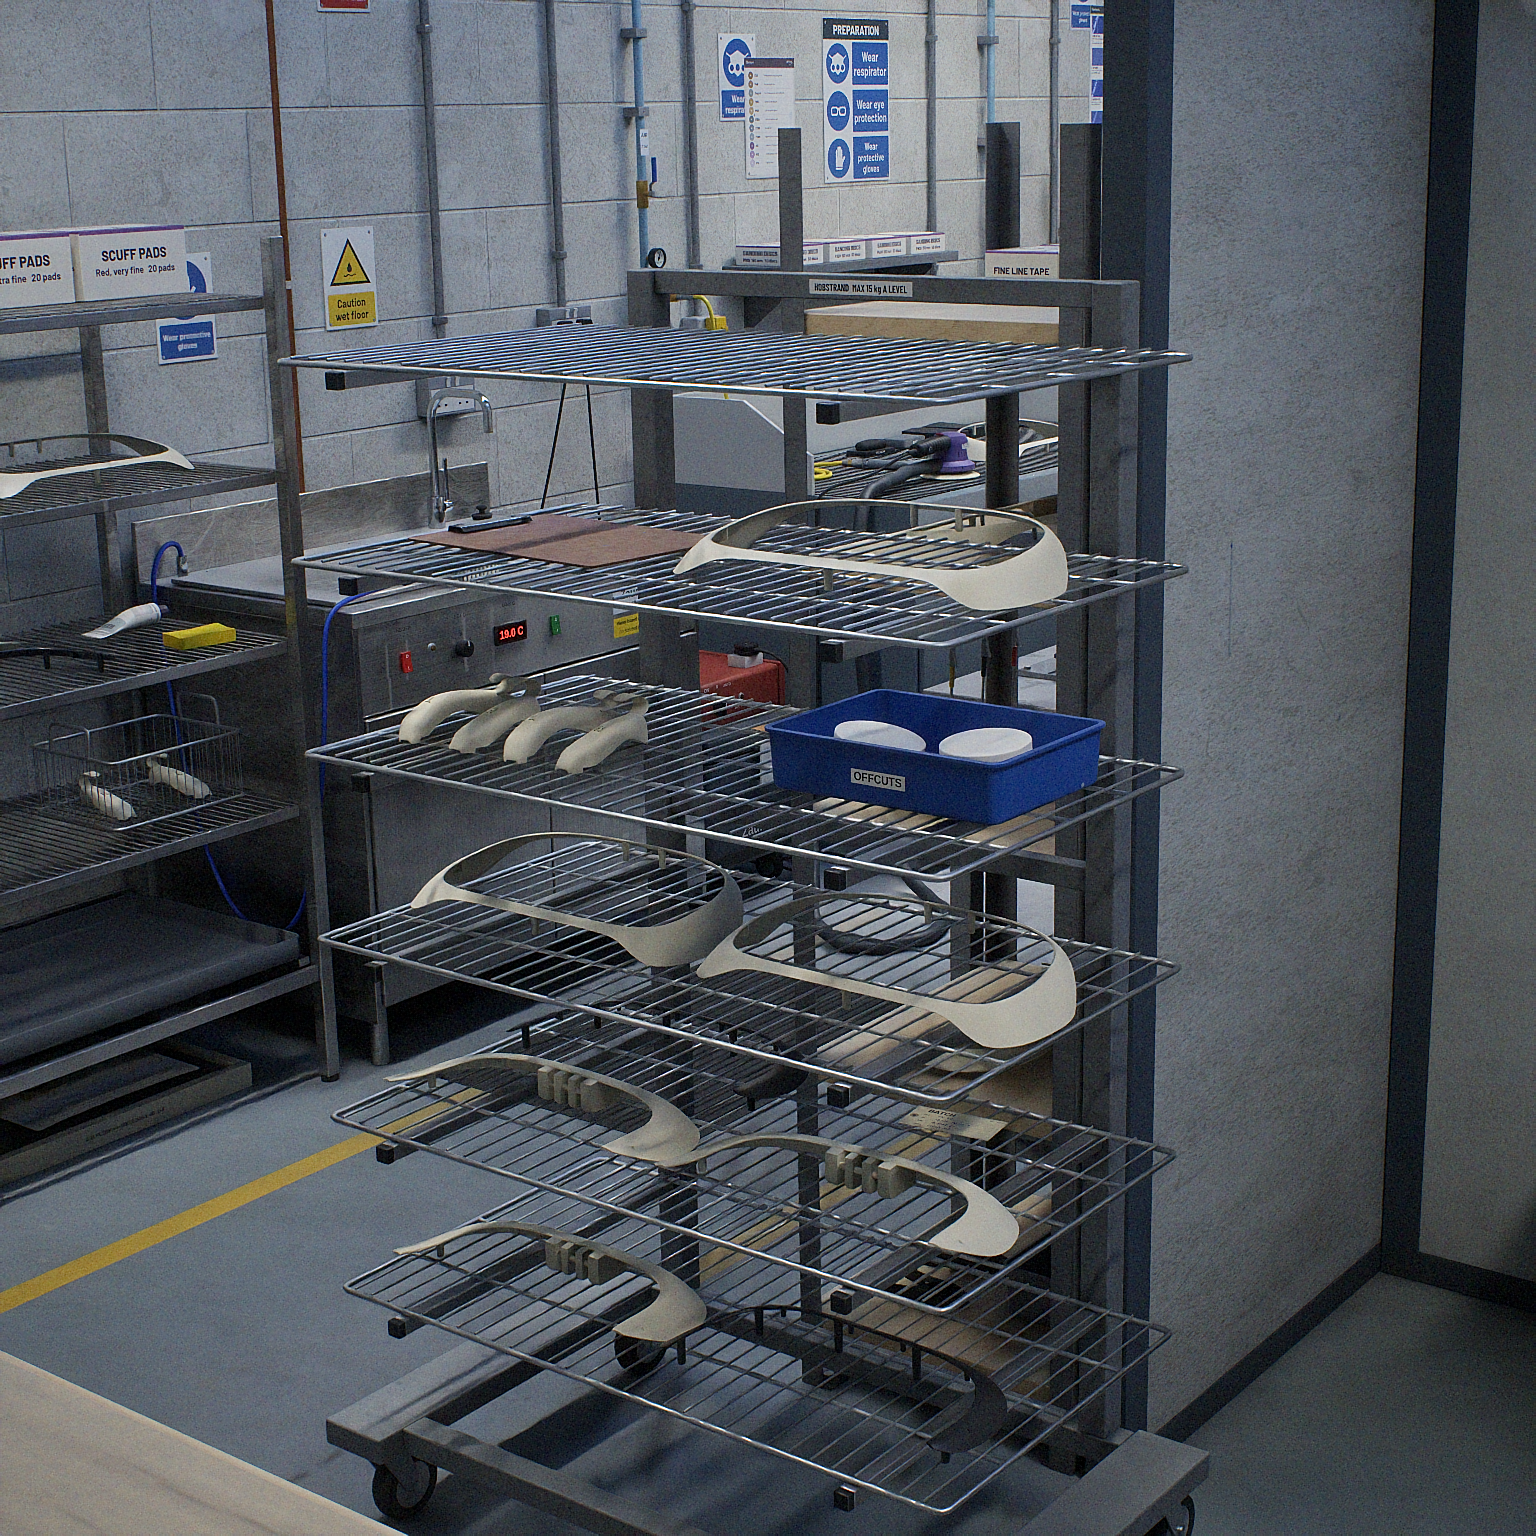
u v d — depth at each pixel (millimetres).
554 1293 3528
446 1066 3150
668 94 6041
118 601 4859
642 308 3168
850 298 2980
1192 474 3047
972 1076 3388
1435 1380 3561
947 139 7006
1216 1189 3386
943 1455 2697
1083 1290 3077
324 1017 4725
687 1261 3505
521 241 5709
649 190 5944
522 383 5777
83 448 4828
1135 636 2994
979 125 7123
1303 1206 3629
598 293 5941
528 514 3192
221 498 5117
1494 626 3559
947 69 6958
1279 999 3462
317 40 5148
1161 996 3175
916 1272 3624
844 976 2850
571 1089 3072
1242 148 3033
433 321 5515
